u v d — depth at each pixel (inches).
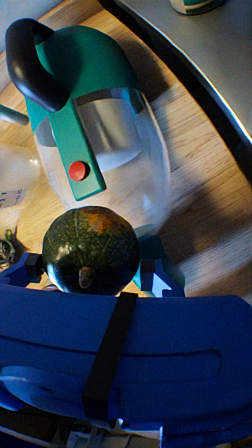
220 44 8.85
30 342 3.62
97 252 5.82
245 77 8.96
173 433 2.52
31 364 3.26
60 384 2.52
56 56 6.89
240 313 4.37
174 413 2.56
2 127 14.40
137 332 4.06
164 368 3.45
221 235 11.60
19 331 3.77
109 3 10.94
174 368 3.44
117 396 2.86
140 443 57.80
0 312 4.08
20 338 3.63
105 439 65.79
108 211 6.46
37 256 6.49
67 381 2.61
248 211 10.99
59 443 33.94
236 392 2.74
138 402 2.74
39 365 3.28
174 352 3.65
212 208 11.51
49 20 9.47
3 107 9.25
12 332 3.71
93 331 4.02
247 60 8.65
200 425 2.62
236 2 7.49
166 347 3.76
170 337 3.95
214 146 10.92
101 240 5.83
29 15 8.68
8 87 13.76
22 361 3.27
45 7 8.67
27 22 5.12
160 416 2.53
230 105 9.56
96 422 2.72
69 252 5.82
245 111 9.40
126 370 3.40
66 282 6.17
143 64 11.00
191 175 11.53
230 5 7.72
